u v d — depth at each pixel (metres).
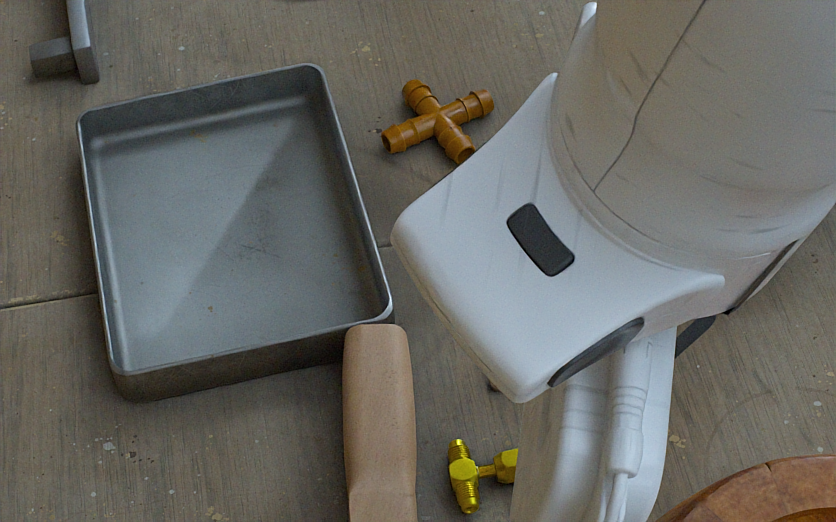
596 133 0.415
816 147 0.364
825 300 0.829
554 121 0.437
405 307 0.839
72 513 0.765
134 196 0.893
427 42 0.970
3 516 0.765
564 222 0.434
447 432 0.787
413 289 0.846
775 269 0.451
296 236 0.868
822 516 0.585
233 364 0.794
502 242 0.435
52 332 0.838
